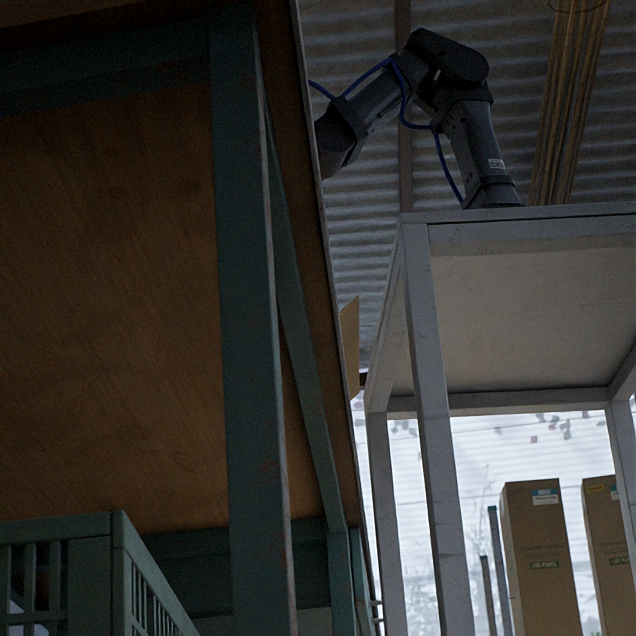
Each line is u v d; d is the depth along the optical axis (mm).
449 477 1102
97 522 849
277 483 735
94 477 1756
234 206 814
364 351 4613
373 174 3530
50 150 1032
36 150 1031
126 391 1487
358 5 2889
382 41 3011
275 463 740
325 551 1968
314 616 2013
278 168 1028
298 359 1347
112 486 1793
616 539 3770
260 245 799
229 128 838
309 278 1248
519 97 3170
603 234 1194
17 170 1056
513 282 1322
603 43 2972
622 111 3223
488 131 1467
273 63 940
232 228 808
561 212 1203
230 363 772
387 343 1395
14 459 1680
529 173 3496
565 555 3759
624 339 1461
